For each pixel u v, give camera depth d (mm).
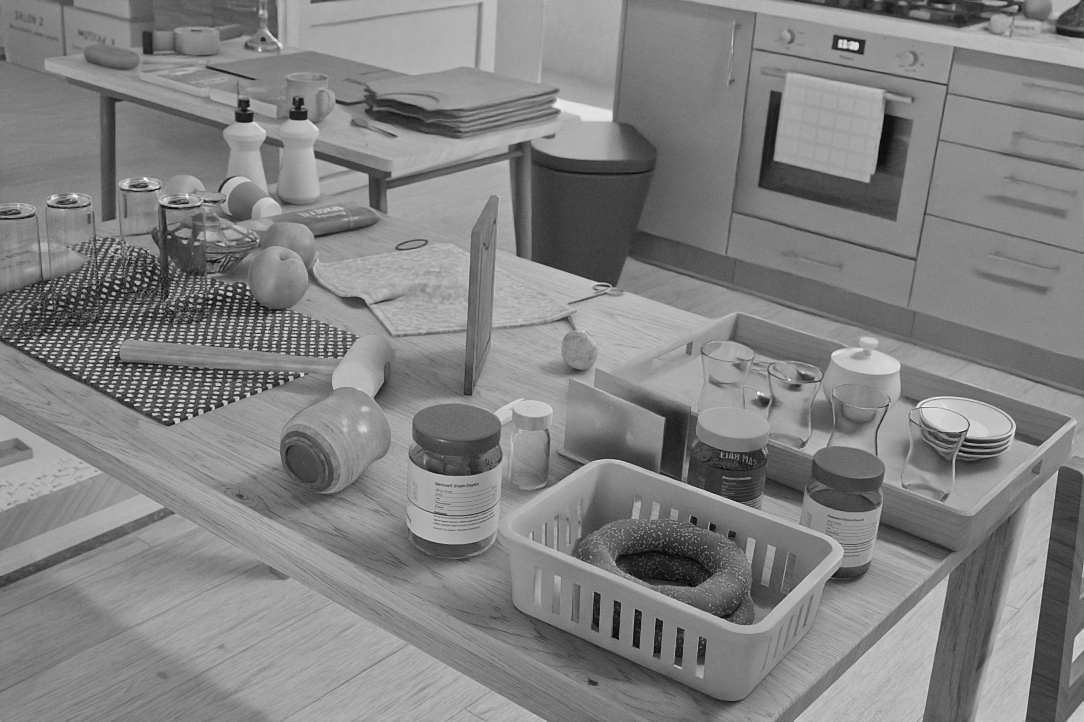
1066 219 3504
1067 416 1562
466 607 1203
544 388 1649
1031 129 3499
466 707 2270
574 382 1455
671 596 1133
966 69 3563
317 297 1882
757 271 4202
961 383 1633
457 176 5274
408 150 2607
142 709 2210
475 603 1210
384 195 2682
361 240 2122
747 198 4083
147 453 1431
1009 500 1427
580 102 6643
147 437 1464
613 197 3814
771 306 4152
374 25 4881
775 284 4174
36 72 6485
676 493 1271
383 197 2681
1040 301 3604
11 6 6491
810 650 1176
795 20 3831
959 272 3725
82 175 4963
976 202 3642
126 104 6010
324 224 2115
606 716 1098
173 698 2241
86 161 5136
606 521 1319
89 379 1580
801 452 1431
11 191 4731
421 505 1258
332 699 2265
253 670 2324
